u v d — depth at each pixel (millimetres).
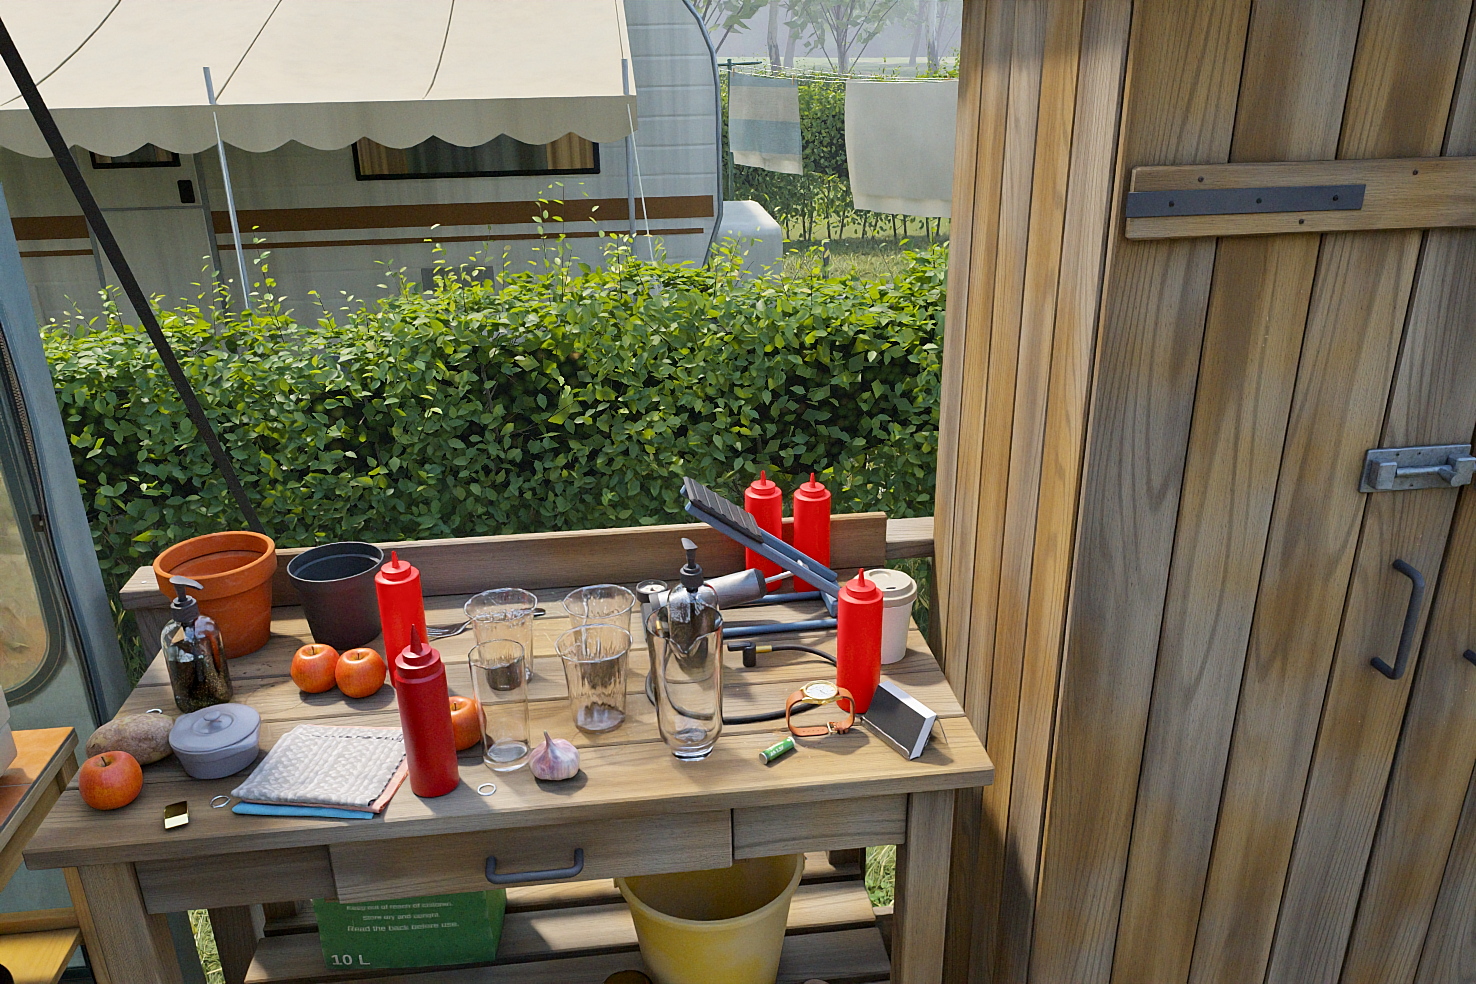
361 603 1589
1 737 1565
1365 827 1468
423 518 3995
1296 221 1131
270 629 1669
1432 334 1211
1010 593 1485
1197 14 1057
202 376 4097
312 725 1428
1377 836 1481
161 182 6054
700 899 1815
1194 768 1398
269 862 1299
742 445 4319
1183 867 1457
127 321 6303
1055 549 1323
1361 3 1071
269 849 1292
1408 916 1539
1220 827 1439
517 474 4304
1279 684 1364
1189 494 1250
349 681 1469
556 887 1935
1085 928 1477
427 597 1756
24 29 5182
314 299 6407
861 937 1818
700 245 6550
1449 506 1297
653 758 1361
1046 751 1391
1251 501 1263
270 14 5241
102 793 1260
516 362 4112
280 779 1310
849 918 1857
